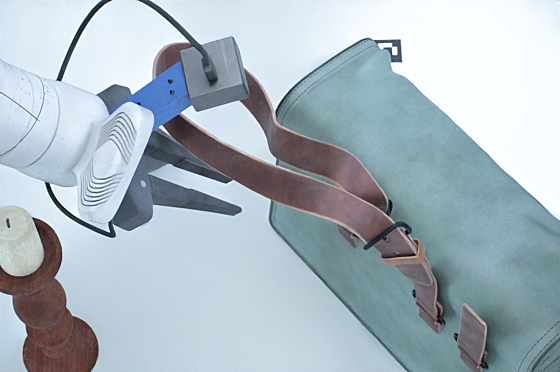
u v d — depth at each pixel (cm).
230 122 153.7
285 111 128.1
